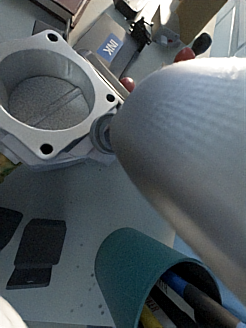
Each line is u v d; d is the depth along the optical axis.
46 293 0.137
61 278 0.144
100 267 0.139
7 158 0.091
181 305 0.105
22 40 0.098
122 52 0.211
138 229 0.187
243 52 0.254
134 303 0.084
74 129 0.099
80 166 0.172
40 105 0.118
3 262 0.129
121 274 0.107
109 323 0.154
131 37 0.225
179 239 0.205
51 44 0.106
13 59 0.098
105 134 0.112
